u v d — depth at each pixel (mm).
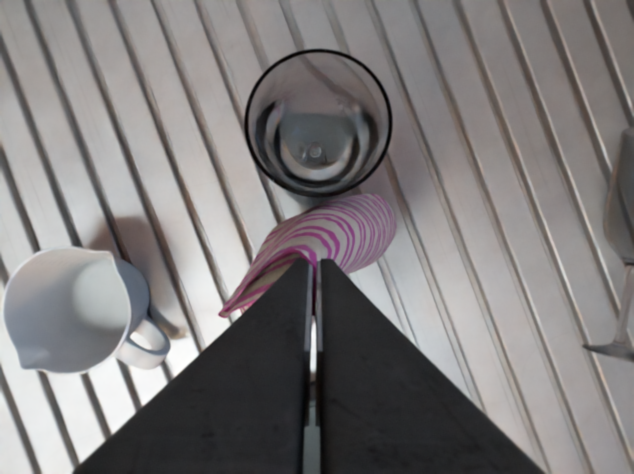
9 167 460
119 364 451
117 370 449
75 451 462
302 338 88
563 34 442
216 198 447
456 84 444
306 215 268
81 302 445
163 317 448
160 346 417
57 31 447
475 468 56
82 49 447
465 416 65
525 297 453
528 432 458
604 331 445
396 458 57
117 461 57
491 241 445
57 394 450
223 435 61
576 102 455
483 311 457
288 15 456
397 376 75
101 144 447
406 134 445
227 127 446
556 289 445
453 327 449
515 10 442
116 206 448
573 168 443
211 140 458
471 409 67
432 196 445
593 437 446
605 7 442
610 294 450
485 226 445
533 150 444
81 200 448
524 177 449
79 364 377
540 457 458
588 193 443
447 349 446
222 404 67
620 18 442
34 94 447
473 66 443
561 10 442
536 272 445
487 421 65
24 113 450
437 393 70
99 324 445
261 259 309
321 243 166
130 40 458
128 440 60
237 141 446
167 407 67
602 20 442
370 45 444
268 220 446
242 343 85
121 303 445
